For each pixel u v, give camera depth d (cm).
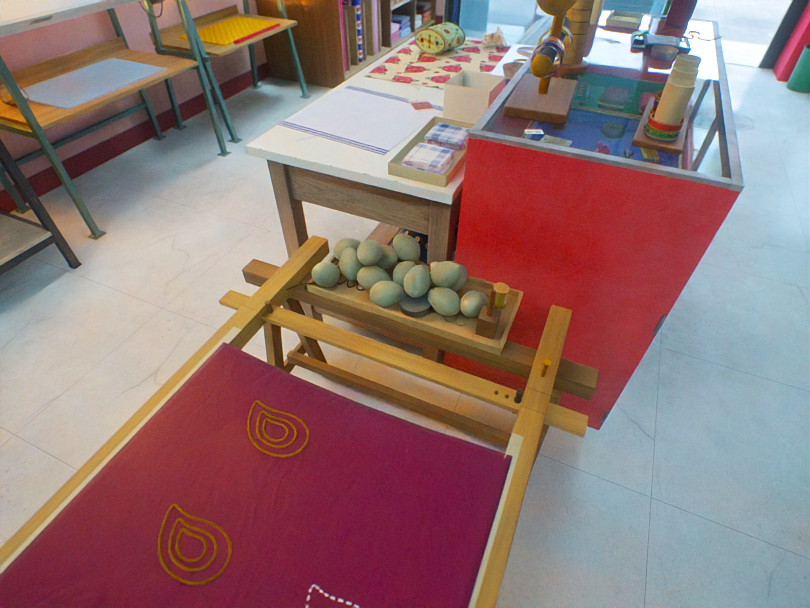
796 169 267.5
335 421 79.3
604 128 147.0
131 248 208.5
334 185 121.8
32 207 176.7
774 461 138.0
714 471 135.6
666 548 120.4
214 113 256.3
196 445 75.4
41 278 193.4
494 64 167.4
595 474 134.6
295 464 73.7
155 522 66.8
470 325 99.6
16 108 191.5
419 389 155.3
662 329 176.1
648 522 125.1
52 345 167.4
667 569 116.9
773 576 116.0
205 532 65.9
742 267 203.2
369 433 77.7
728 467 136.5
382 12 377.9
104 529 65.8
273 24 293.9
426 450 75.4
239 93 342.6
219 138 265.5
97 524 66.2
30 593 60.0
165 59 238.0
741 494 130.8
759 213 234.1
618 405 151.6
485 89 134.8
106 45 240.1
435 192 105.0
